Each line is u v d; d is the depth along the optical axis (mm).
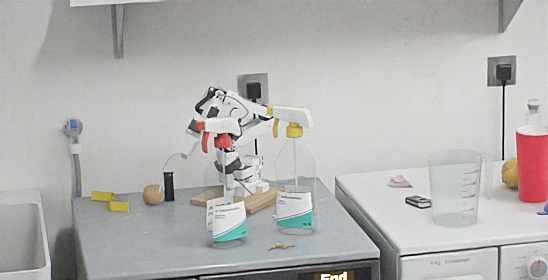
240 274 2853
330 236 2990
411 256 2924
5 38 3281
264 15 3392
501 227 3012
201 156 3446
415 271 2929
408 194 3265
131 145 3404
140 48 3351
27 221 3270
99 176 3407
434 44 3497
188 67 3386
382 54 3476
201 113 3167
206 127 2866
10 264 3281
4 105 3318
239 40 3395
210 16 3366
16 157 3354
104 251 2939
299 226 2994
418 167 3568
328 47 3444
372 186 3336
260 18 3392
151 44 3354
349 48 3455
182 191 3344
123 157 3408
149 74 3371
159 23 3346
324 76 3460
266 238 2990
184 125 3419
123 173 3417
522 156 3146
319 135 3494
